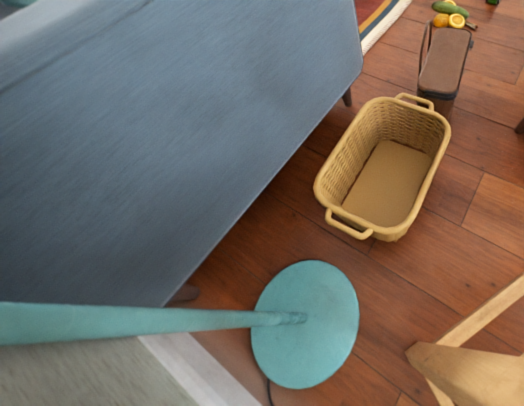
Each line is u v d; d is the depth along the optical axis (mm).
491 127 899
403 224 577
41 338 171
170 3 360
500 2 1248
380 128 857
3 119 277
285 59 567
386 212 773
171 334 612
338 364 592
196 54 406
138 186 409
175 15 367
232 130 520
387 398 570
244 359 625
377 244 734
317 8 581
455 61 783
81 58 310
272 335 627
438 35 848
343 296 659
